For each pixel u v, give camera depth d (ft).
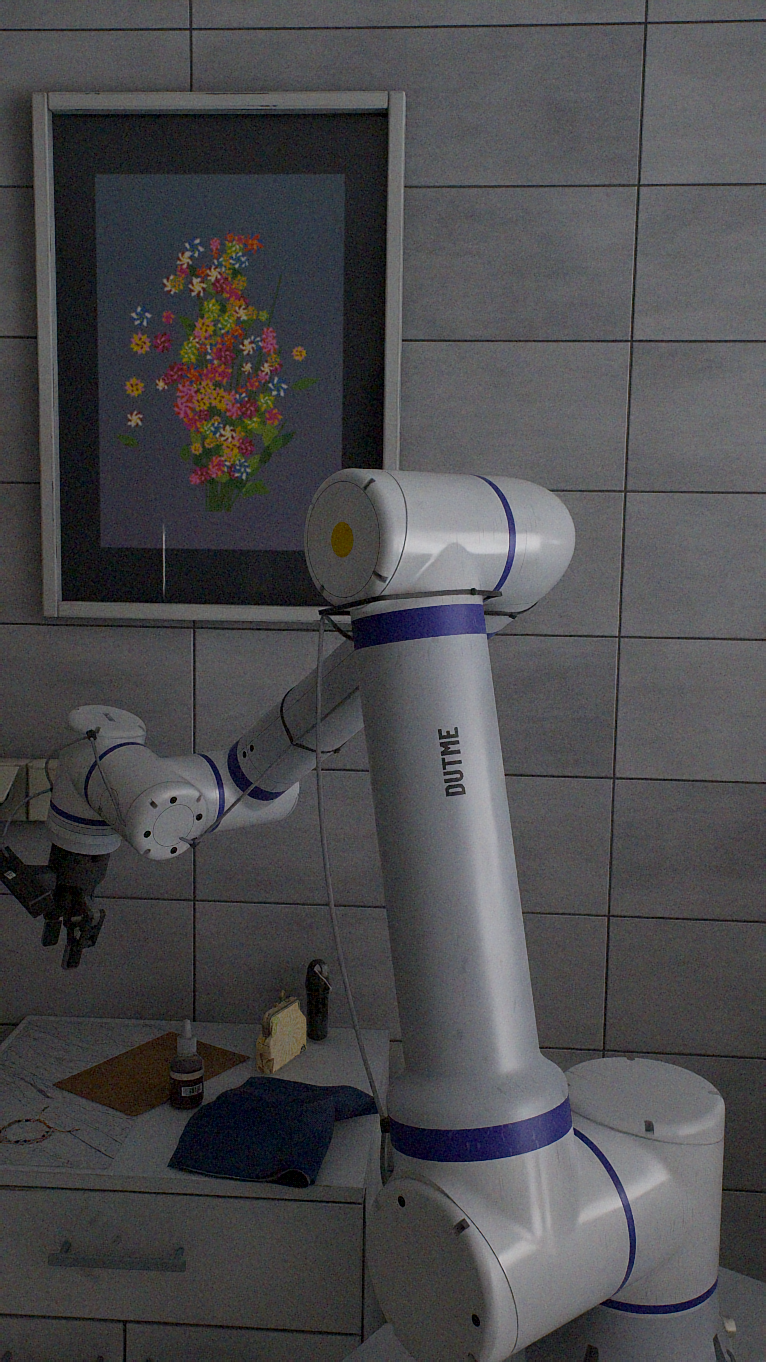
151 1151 4.896
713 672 5.792
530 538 3.725
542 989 6.033
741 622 5.756
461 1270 3.303
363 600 3.466
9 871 5.254
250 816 5.172
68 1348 4.815
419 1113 3.426
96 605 5.865
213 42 5.620
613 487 5.725
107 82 5.674
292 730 4.722
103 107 5.594
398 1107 3.495
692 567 5.742
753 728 5.810
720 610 5.756
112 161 5.686
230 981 6.143
